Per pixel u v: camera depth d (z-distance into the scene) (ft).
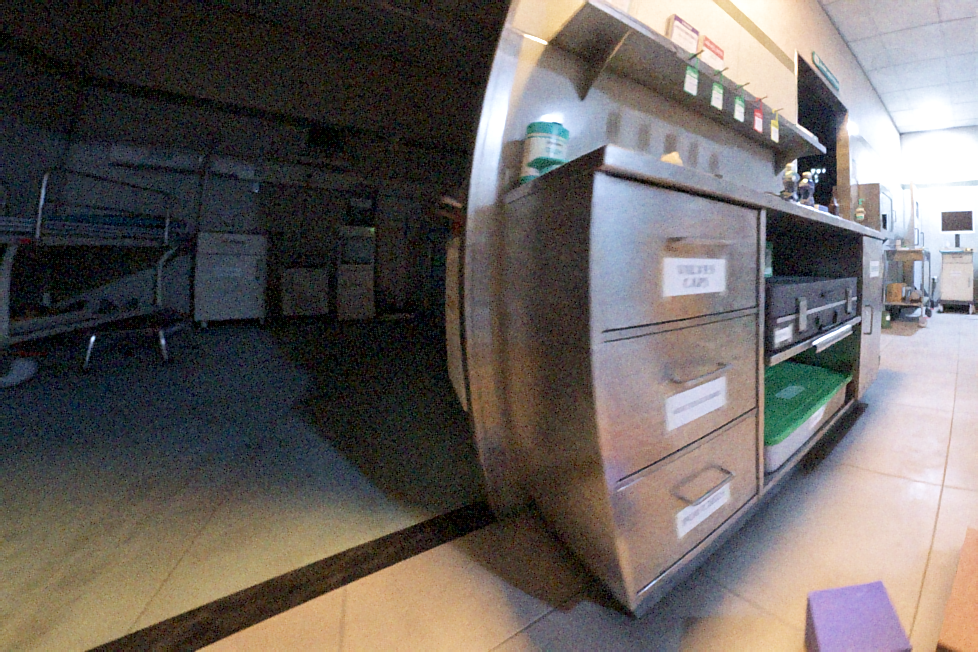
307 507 1.224
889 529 2.230
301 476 1.431
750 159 5.187
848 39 9.560
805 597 1.609
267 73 4.355
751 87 5.192
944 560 1.812
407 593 1.031
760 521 2.388
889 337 9.734
